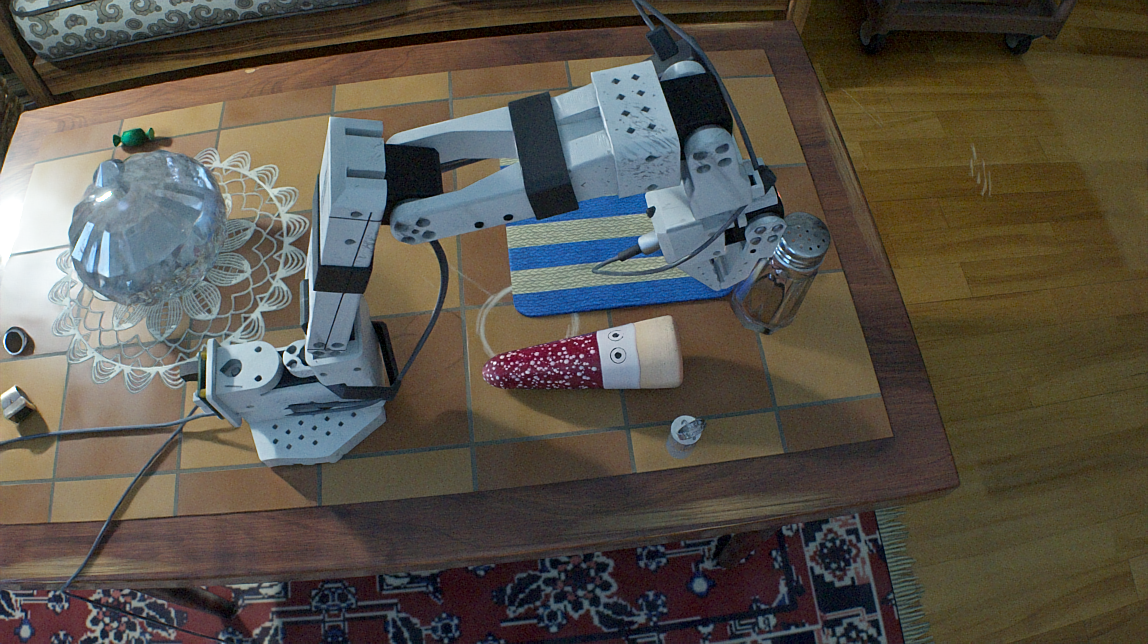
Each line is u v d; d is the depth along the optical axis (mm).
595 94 345
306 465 526
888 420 542
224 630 935
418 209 337
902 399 550
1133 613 934
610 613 955
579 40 716
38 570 484
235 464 525
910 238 1224
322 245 349
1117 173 1307
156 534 501
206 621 939
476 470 525
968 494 1027
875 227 620
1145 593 947
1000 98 1383
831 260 604
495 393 551
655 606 959
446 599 962
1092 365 1118
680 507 515
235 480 520
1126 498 1015
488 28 1440
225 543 500
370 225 335
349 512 512
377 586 968
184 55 1084
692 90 340
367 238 343
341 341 420
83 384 551
